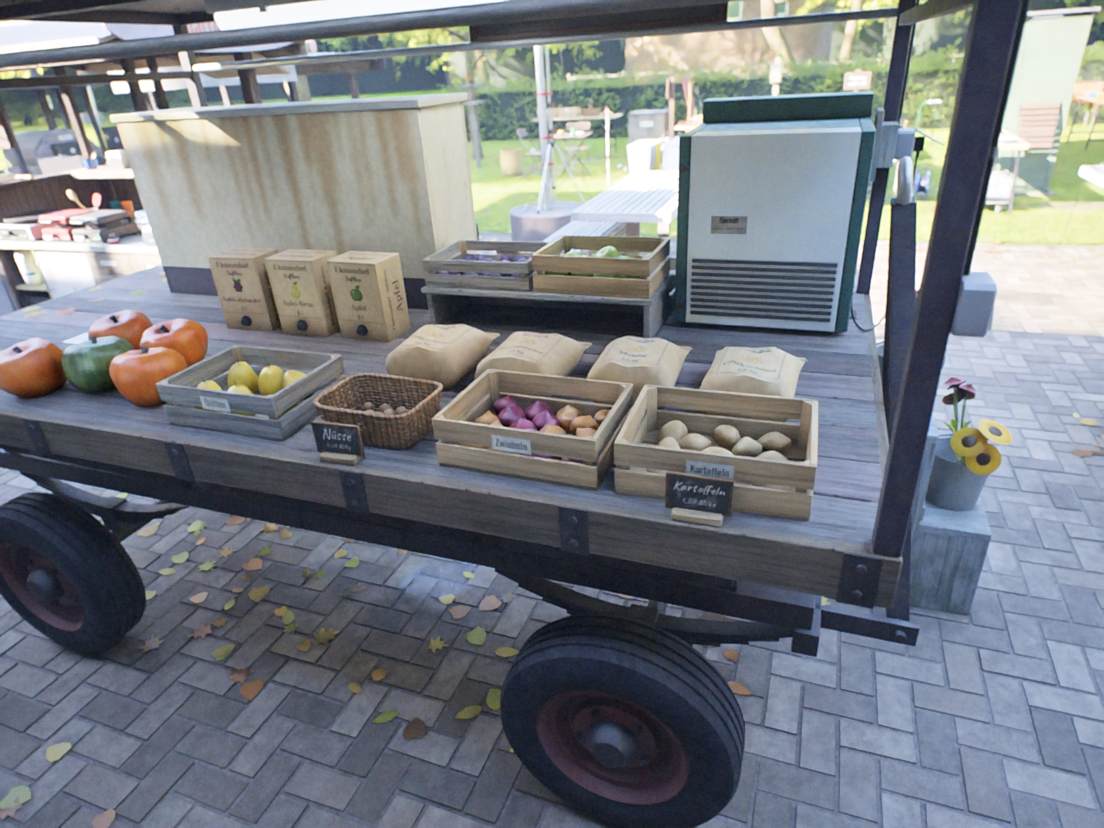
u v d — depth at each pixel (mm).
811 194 1848
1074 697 2060
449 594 2625
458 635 2443
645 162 10141
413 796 1910
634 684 1508
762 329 2100
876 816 1779
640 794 1706
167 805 1926
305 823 1856
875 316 5016
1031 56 8059
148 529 3139
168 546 3020
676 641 1588
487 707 2154
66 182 5336
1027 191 8582
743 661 2255
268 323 2352
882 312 5081
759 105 2134
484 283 2151
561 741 1748
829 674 2190
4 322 2654
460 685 2244
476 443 1423
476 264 2131
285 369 1894
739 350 1630
